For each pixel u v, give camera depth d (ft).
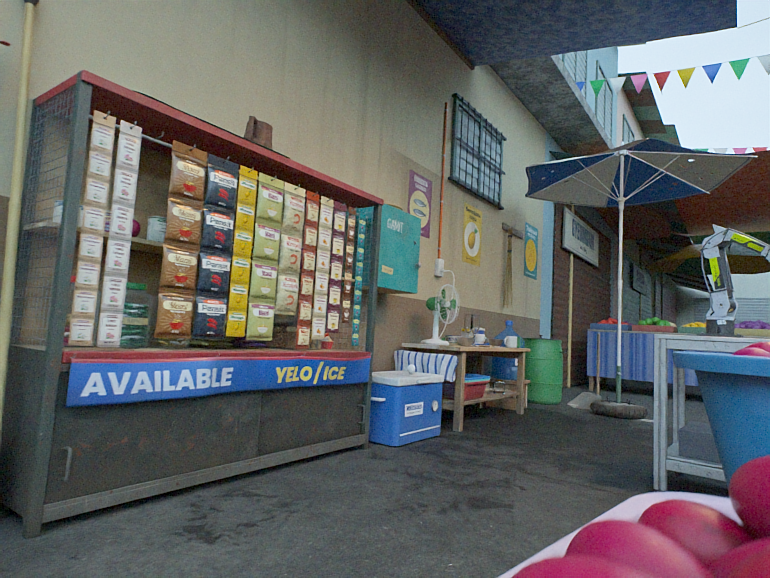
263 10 7.414
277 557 3.902
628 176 14.489
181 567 3.668
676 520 0.706
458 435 9.079
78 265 4.422
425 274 11.191
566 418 11.909
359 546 4.180
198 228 5.342
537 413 12.437
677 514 0.713
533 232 17.072
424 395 8.493
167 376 4.901
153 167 5.977
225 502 5.027
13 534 4.080
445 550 4.202
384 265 8.622
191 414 5.194
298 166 6.398
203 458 5.308
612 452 8.446
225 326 6.184
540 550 4.322
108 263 4.626
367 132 9.465
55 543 3.954
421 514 5.000
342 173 8.860
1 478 4.468
